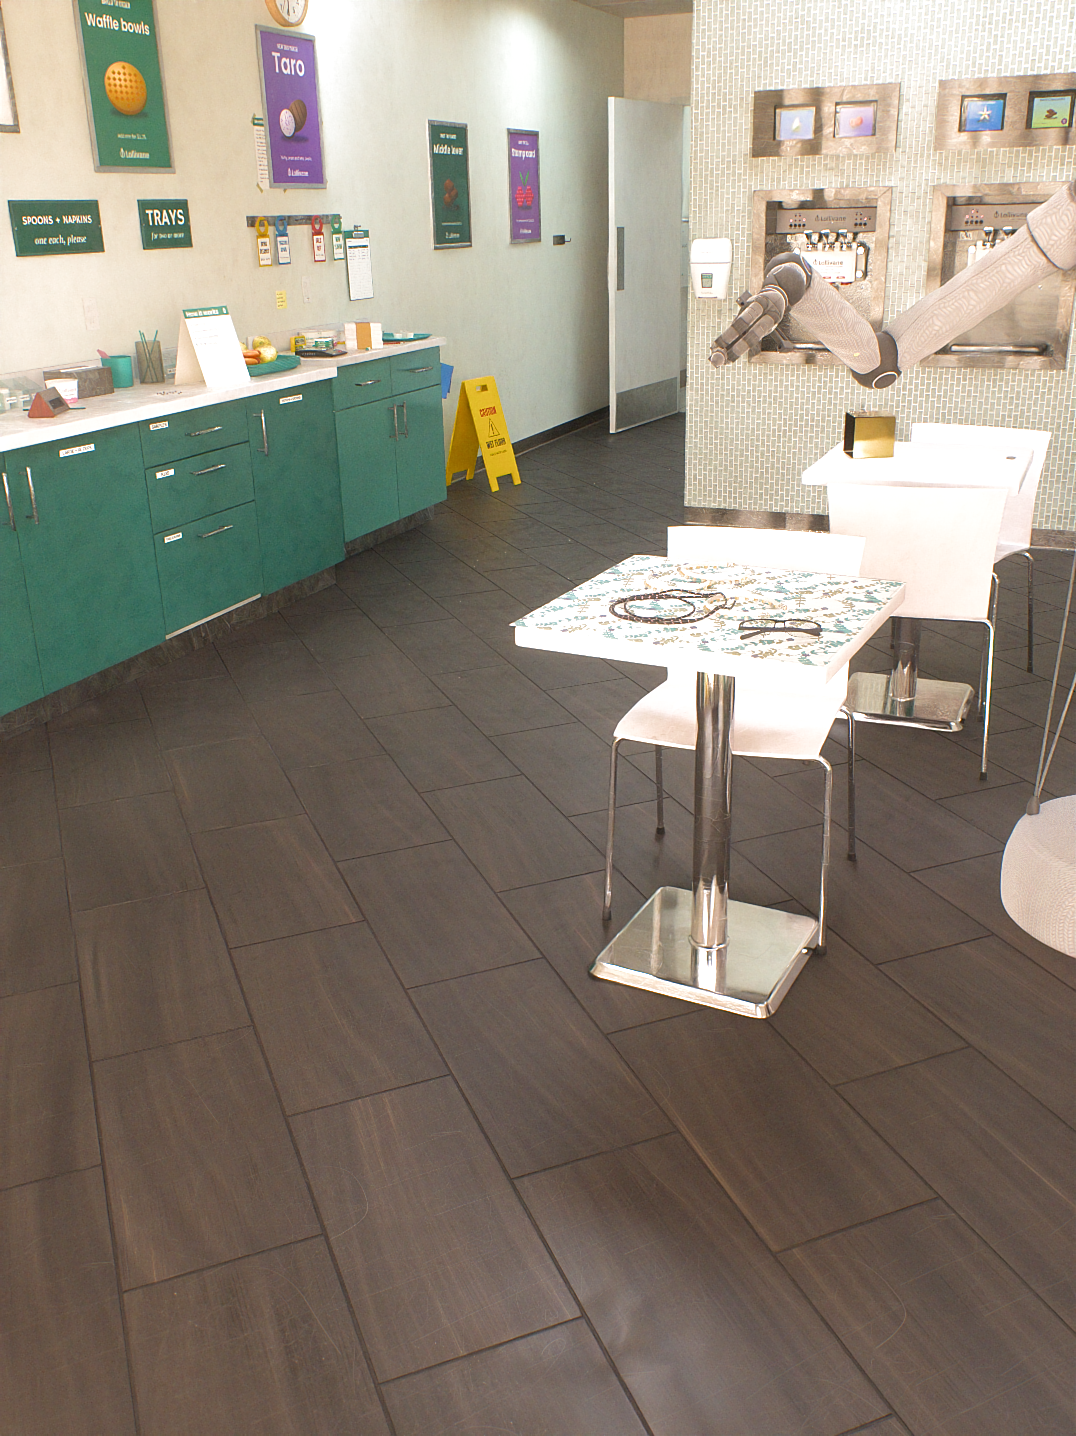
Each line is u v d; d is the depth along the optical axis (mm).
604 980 2676
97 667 4250
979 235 5802
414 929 2885
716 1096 2319
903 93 5483
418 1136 2238
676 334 9700
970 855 3147
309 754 3836
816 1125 2240
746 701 2905
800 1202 2068
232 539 4827
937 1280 1912
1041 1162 2141
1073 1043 2439
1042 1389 1733
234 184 5495
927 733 3874
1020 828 2899
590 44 8705
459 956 2776
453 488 7478
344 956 2786
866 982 2646
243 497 4857
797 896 2981
